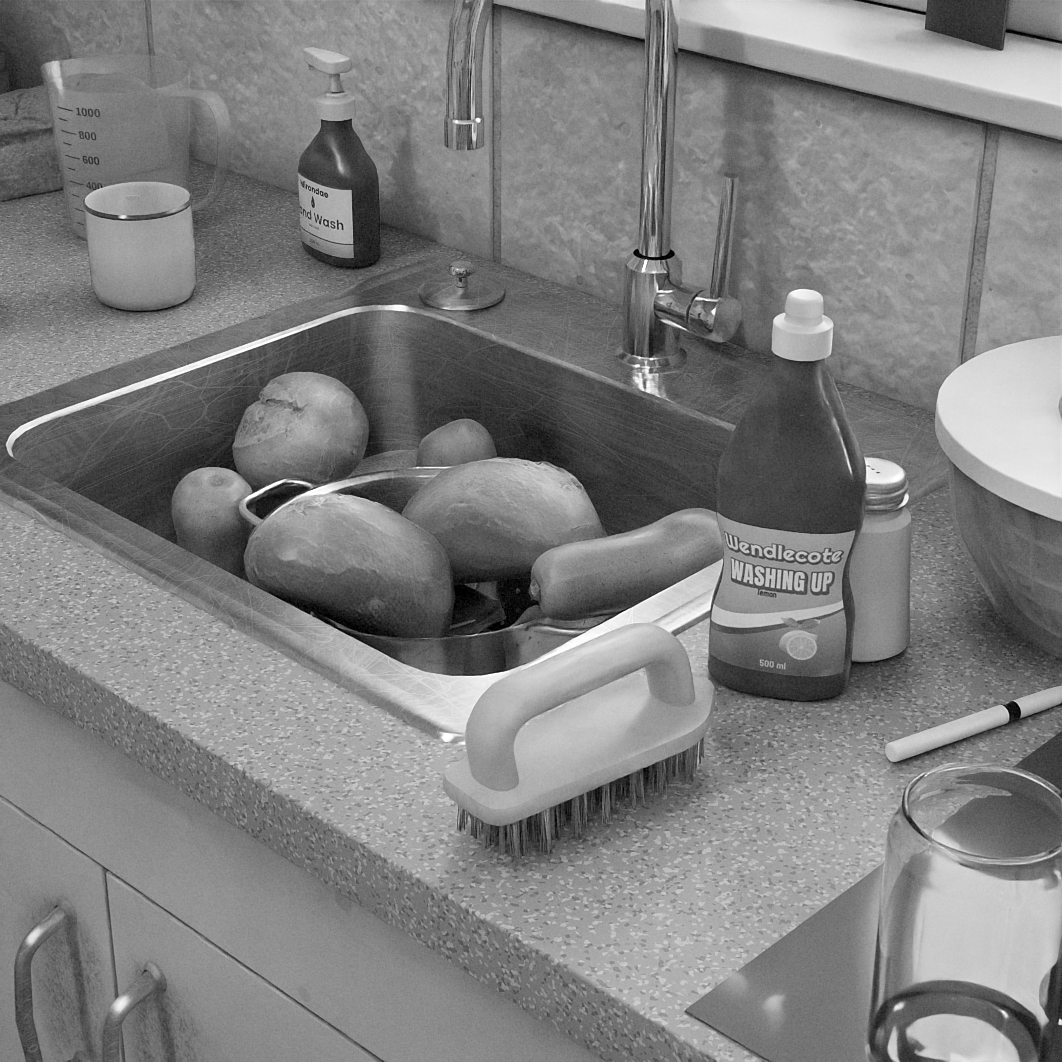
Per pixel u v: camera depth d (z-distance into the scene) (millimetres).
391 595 1302
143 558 1280
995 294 1420
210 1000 1279
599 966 951
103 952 1358
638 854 1025
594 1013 947
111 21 2008
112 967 1358
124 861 1296
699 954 959
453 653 1311
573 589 1290
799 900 994
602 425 1544
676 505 1514
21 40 2124
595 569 1295
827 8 1526
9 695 1329
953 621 1227
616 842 1034
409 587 1306
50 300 1663
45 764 1326
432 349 1648
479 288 1664
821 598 1119
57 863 1361
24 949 1354
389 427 1689
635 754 1039
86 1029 1414
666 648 1049
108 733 1172
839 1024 916
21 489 1362
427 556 1319
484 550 1361
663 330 1530
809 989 936
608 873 1012
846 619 1130
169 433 1547
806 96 1474
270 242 1784
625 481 1543
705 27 1484
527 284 1690
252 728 1122
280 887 1178
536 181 1686
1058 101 1320
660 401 1500
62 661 1182
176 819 1234
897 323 1485
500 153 1708
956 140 1401
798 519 1096
